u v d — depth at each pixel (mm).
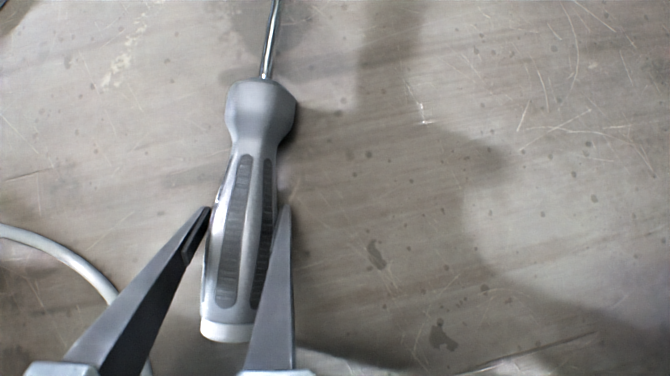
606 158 166
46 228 162
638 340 154
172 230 162
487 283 158
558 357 153
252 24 176
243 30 175
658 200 163
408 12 176
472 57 173
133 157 167
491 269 159
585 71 172
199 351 155
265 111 141
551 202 163
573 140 167
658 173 165
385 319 156
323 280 159
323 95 170
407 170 165
